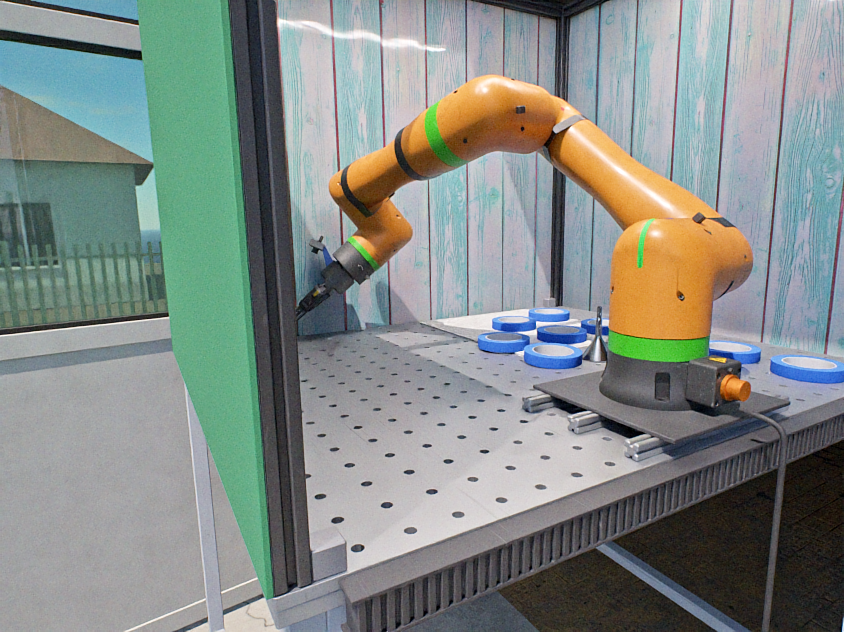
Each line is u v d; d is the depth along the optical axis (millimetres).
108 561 1440
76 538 1388
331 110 1304
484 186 1557
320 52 1272
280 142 360
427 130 964
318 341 1279
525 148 981
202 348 626
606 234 1550
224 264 416
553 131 977
